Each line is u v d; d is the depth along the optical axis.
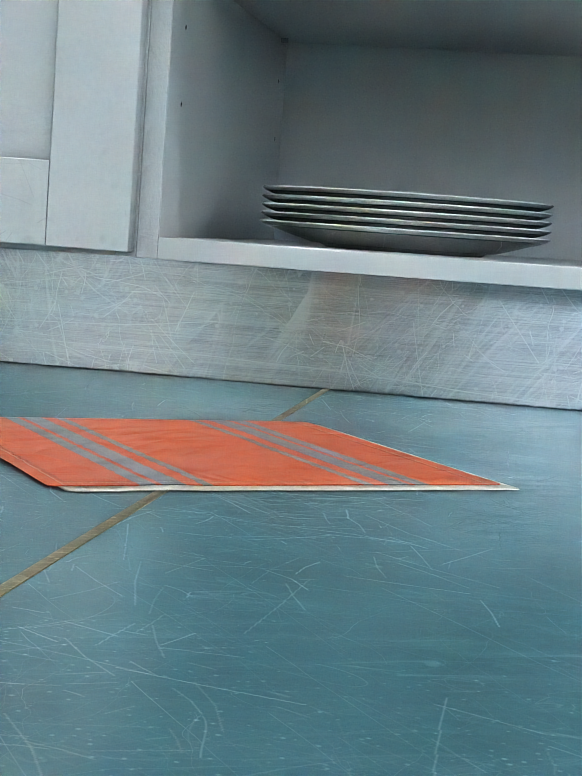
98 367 1.436
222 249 1.359
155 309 1.424
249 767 0.416
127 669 0.497
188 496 0.813
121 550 0.672
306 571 0.656
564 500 0.885
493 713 0.478
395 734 0.452
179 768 0.412
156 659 0.511
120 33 1.339
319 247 1.434
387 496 0.857
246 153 1.708
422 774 0.420
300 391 1.368
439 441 1.101
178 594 0.601
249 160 1.728
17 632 0.532
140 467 0.882
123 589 0.603
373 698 0.485
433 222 1.414
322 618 0.579
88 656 0.509
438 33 1.717
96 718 0.447
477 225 1.425
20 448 0.920
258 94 1.746
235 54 1.611
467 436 1.140
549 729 0.467
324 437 1.062
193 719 0.452
